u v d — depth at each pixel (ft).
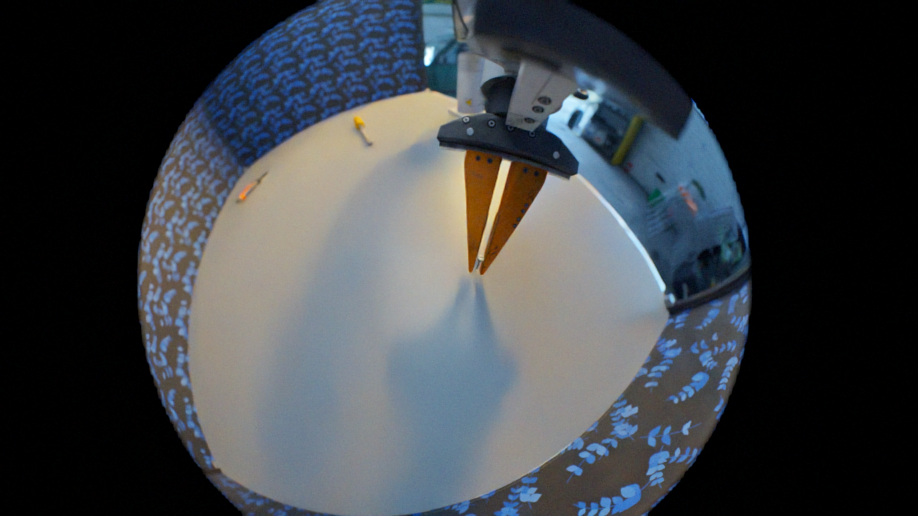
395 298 0.650
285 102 1.205
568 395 0.486
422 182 0.913
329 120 1.833
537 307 0.624
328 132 1.515
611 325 0.575
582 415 0.446
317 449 0.404
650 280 0.652
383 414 0.486
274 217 0.896
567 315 0.606
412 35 1.049
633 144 4.422
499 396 0.507
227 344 0.539
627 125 3.719
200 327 0.554
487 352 0.568
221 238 0.908
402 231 0.772
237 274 0.722
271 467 0.303
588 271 0.680
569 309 0.615
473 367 0.550
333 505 0.281
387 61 1.410
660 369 0.358
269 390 0.480
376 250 0.736
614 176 5.250
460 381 0.533
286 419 0.439
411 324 0.611
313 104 1.541
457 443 0.446
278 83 0.827
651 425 0.202
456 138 0.351
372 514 0.289
